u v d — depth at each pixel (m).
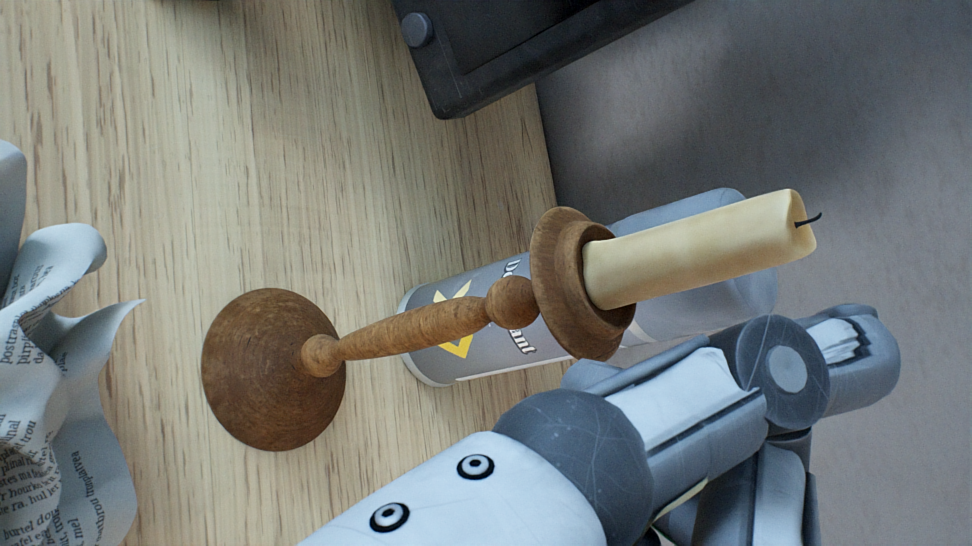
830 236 0.345
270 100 0.292
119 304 0.205
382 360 0.300
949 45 0.319
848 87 0.345
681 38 0.403
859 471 0.329
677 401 0.081
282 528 0.246
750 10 0.379
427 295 0.306
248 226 0.268
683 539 0.117
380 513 0.062
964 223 0.311
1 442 0.158
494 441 0.071
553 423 0.072
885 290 0.328
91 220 0.226
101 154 0.234
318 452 0.265
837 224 0.343
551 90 0.459
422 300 0.306
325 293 0.287
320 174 0.302
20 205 0.187
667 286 0.161
